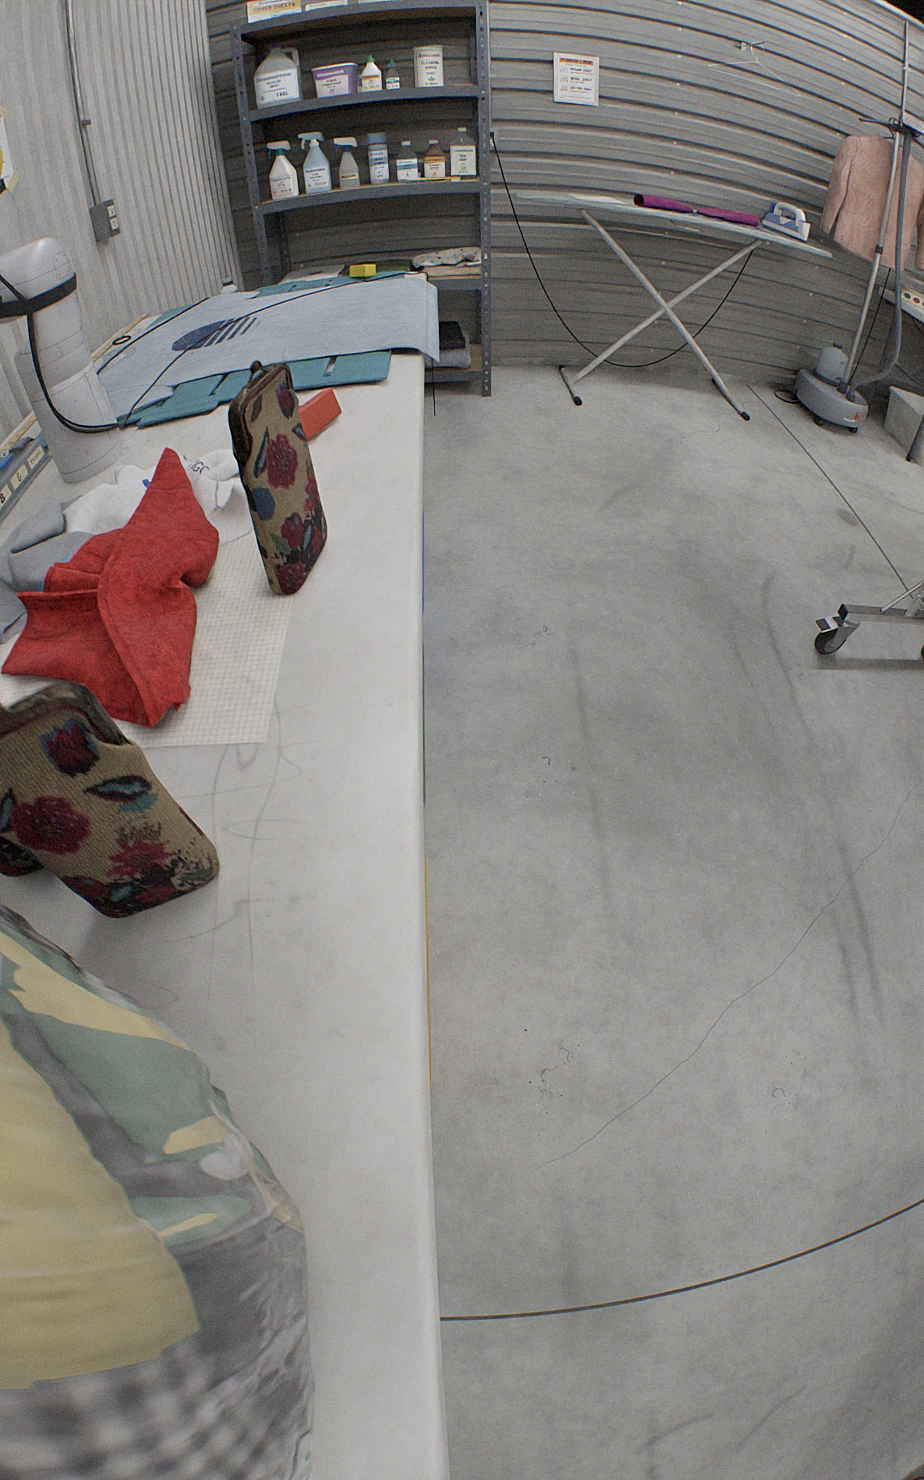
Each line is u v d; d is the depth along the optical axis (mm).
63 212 726
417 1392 175
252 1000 302
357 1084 278
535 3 883
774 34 790
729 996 965
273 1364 117
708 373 2360
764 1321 597
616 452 1923
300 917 329
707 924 1044
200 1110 197
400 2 757
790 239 1451
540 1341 632
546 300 2106
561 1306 672
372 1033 293
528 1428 516
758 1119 832
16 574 463
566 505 1735
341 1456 143
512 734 1286
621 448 1941
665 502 1753
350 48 1059
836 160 1156
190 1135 171
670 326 2188
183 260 1361
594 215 1749
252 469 368
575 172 1583
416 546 503
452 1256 736
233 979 308
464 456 1905
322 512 475
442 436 1990
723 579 1553
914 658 1398
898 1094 808
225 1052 285
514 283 2057
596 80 1191
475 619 1472
